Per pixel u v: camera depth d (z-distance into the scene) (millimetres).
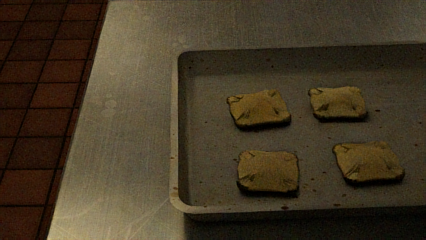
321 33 739
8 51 2463
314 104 614
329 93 615
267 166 530
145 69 682
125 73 676
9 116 2125
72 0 2801
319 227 497
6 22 2647
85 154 571
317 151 568
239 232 494
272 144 576
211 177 542
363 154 540
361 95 636
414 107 618
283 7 791
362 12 778
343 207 478
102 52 711
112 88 654
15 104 2179
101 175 548
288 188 521
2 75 2325
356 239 487
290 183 527
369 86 648
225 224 501
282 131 591
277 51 665
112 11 789
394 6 790
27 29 2597
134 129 599
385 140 579
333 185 532
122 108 626
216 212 476
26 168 1918
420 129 591
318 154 564
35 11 2722
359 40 725
